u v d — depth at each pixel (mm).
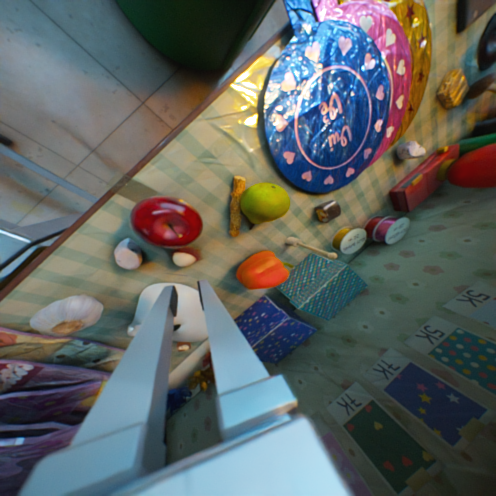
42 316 177
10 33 551
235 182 240
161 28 581
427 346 291
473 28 281
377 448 255
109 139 753
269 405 54
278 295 423
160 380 72
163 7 511
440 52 279
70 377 249
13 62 577
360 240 400
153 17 554
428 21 246
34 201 755
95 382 261
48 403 235
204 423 430
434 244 382
